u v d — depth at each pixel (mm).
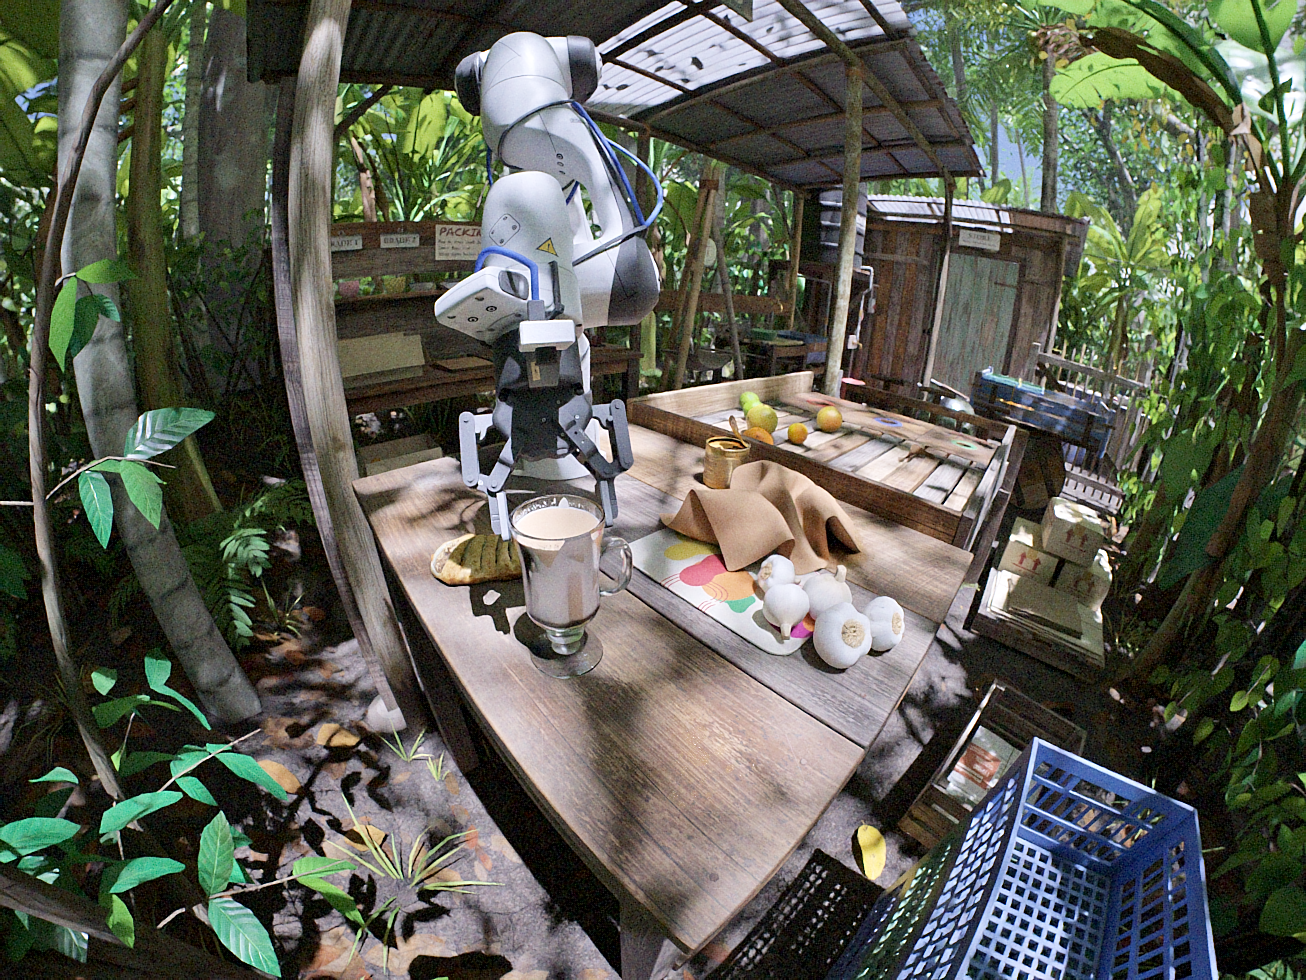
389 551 533
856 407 1522
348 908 262
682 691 368
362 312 1845
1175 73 633
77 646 636
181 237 2019
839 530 568
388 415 3190
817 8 1252
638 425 1080
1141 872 275
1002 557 1749
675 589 497
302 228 587
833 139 2781
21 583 259
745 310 3896
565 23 1452
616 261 433
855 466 972
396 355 1619
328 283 665
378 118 3957
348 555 848
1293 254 361
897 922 474
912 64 1508
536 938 647
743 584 510
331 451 757
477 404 3610
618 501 702
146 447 269
